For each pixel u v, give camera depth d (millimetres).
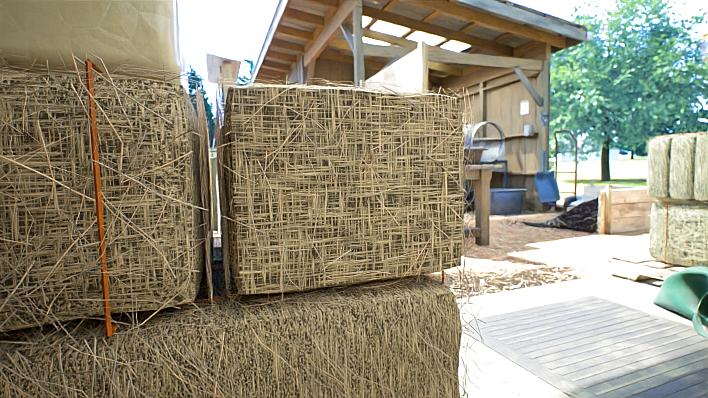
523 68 5346
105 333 537
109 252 509
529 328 1597
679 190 2032
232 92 578
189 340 542
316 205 628
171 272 510
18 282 477
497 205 5459
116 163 506
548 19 5010
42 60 543
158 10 590
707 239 1922
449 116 707
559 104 16083
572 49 15616
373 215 664
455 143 715
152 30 588
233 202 588
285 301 628
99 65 570
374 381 641
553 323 1642
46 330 544
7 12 518
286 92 599
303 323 599
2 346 480
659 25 14194
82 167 475
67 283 481
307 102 614
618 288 2121
